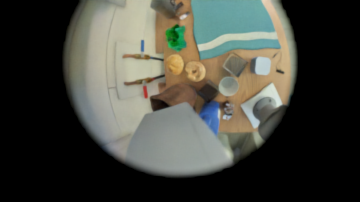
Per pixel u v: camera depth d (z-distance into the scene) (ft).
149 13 1.442
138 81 0.927
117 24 0.848
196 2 1.022
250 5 0.597
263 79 0.567
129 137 0.633
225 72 0.840
